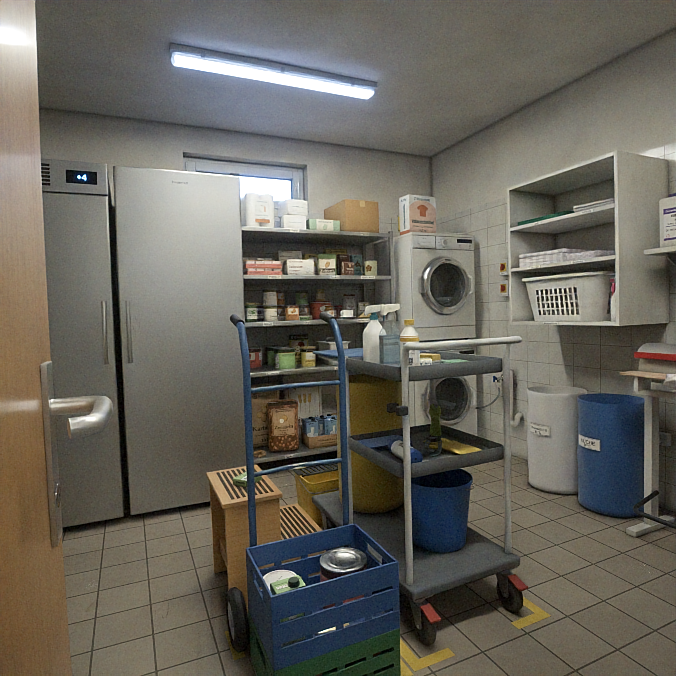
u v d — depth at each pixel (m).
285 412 3.461
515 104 3.338
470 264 3.825
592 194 2.913
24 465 0.403
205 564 2.173
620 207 2.348
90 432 0.417
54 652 0.481
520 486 3.014
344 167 4.084
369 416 2.180
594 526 2.424
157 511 2.790
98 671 1.511
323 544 1.638
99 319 2.547
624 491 2.488
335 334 1.685
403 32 2.434
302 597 1.296
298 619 1.293
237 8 2.199
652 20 2.364
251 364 3.563
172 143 3.500
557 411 2.831
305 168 3.986
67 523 2.506
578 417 2.698
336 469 2.714
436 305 3.640
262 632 1.369
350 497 2.050
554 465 2.851
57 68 2.660
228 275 2.829
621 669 1.451
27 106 0.485
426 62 2.739
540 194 3.117
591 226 2.918
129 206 2.594
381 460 1.756
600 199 2.865
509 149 3.540
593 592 1.859
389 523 2.102
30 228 0.478
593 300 2.571
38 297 0.506
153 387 2.670
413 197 3.660
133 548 2.341
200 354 2.773
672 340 2.527
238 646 1.532
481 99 3.246
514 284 3.041
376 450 1.913
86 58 2.571
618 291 2.360
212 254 2.787
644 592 1.843
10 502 0.351
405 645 1.600
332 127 3.671
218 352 2.816
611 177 2.757
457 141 4.053
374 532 2.019
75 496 2.519
